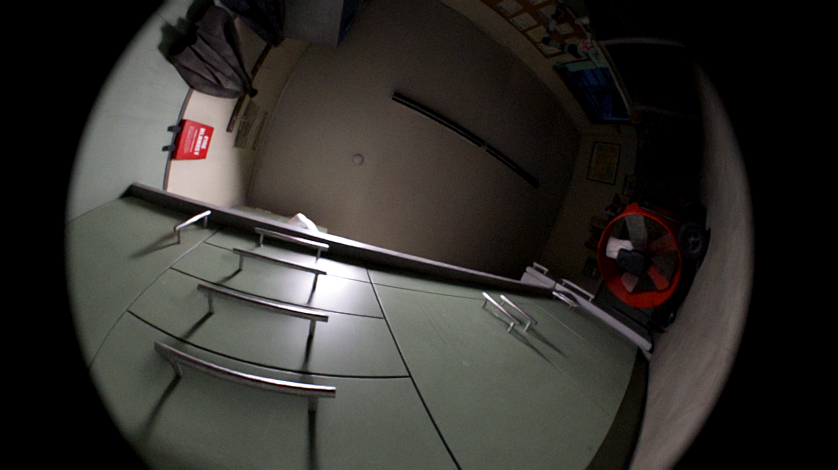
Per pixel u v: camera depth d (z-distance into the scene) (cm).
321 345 26.6
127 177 21.0
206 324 18.3
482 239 285.1
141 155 25.4
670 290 52.2
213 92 49.9
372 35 149.2
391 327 37.7
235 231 46.2
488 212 273.4
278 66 106.6
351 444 14.3
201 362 10.8
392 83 178.7
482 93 212.3
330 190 198.1
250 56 65.1
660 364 35.1
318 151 180.8
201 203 42.1
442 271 77.5
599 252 106.6
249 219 48.9
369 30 145.4
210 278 26.2
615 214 86.5
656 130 127.3
